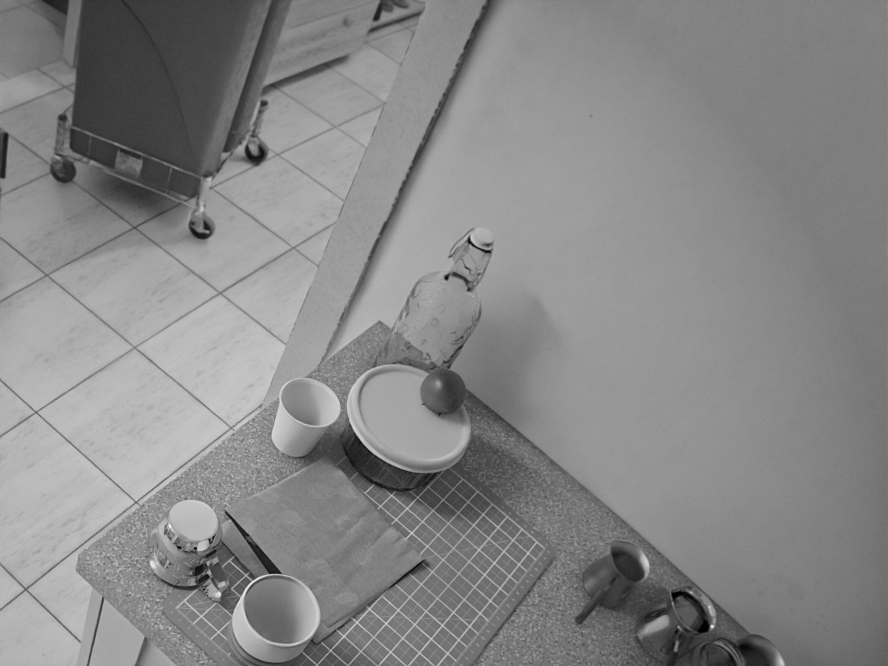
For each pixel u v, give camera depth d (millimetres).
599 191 965
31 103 2829
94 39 2215
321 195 2892
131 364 2339
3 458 2111
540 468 1230
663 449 1113
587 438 1187
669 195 910
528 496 1198
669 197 912
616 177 940
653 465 1138
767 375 954
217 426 2299
